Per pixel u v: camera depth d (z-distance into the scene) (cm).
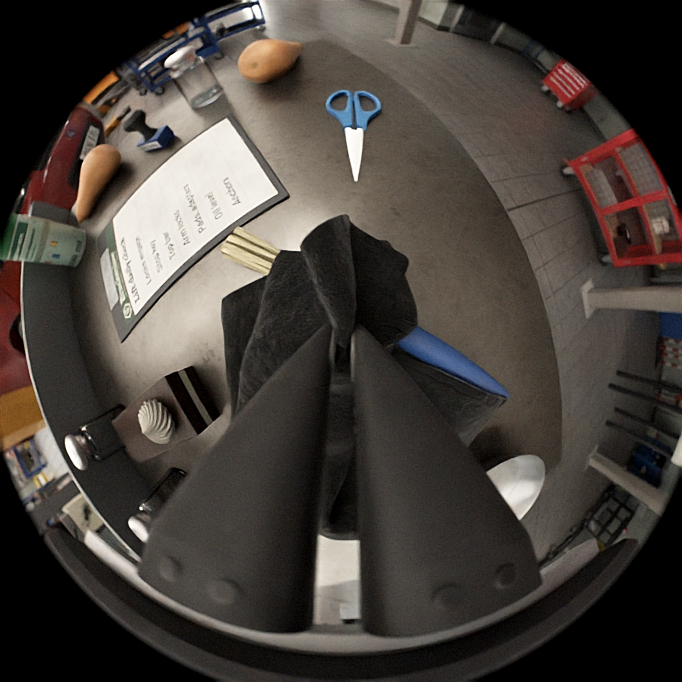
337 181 15.9
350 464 16.6
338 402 14.4
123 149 13.1
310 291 12.8
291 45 8.7
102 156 9.0
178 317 16.9
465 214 16.3
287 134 15.0
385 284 13.9
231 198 15.4
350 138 14.8
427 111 14.6
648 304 43.9
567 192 91.1
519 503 17.7
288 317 12.6
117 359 17.2
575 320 103.6
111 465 15.2
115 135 69.8
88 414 15.0
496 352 17.9
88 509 37.5
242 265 16.6
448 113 84.9
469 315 17.5
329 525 12.6
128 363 17.3
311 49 12.1
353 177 15.8
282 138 15.0
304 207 16.1
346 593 29.4
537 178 90.7
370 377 7.0
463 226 16.5
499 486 19.0
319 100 14.3
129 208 14.7
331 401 14.4
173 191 14.9
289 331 12.3
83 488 9.2
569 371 108.0
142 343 17.1
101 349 16.9
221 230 15.8
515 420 18.9
